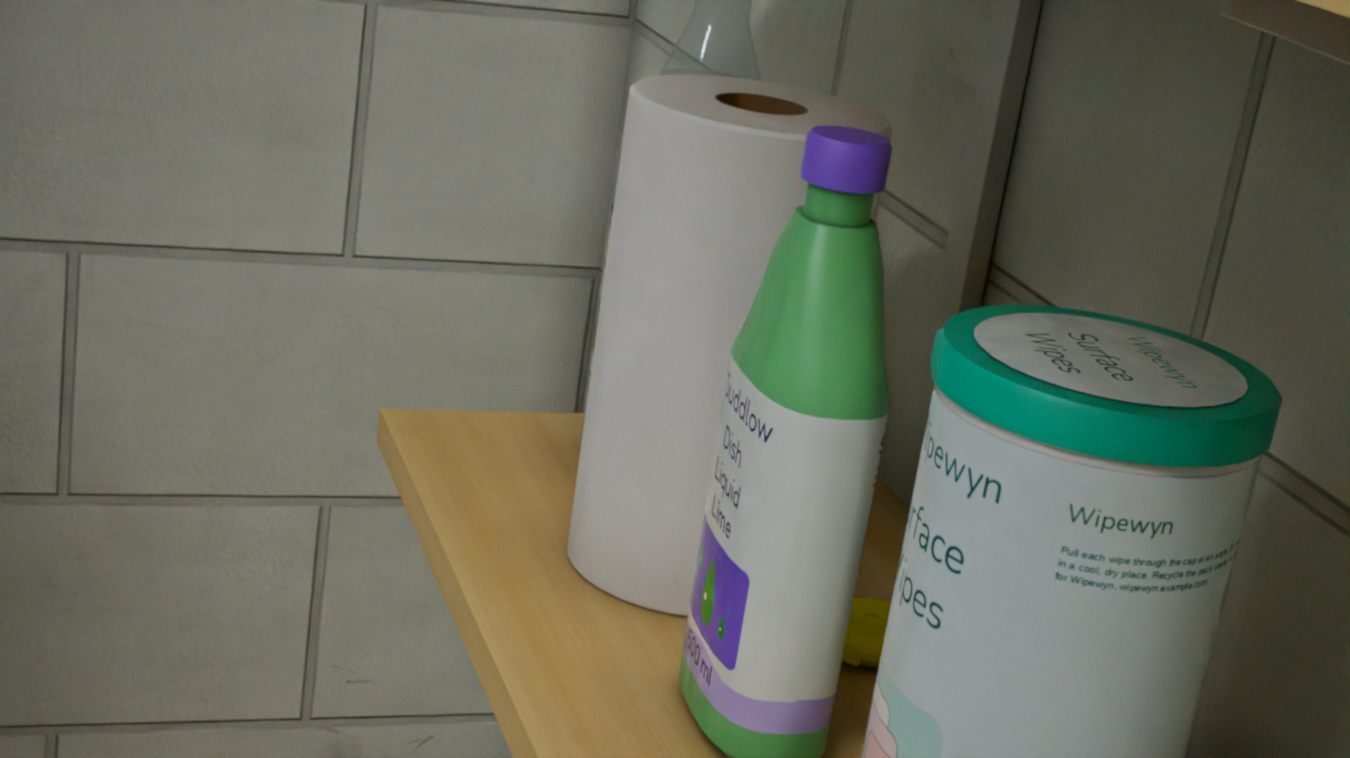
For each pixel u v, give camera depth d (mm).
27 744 1586
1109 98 872
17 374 1478
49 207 1442
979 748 609
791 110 856
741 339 741
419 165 1513
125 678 1591
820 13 1179
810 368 696
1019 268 943
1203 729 792
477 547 899
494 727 1709
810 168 701
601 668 806
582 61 1522
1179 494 577
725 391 753
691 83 863
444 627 1660
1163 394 586
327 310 1532
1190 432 568
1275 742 748
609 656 817
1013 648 595
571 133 1540
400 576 1631
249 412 1542
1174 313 819
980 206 956
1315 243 734
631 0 1517
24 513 1517
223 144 1463
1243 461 584
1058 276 909
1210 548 592
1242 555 771
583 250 1577
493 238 1551
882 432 710
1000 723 603
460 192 1530
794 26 1217
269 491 1571
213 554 1575
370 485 1595
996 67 943
